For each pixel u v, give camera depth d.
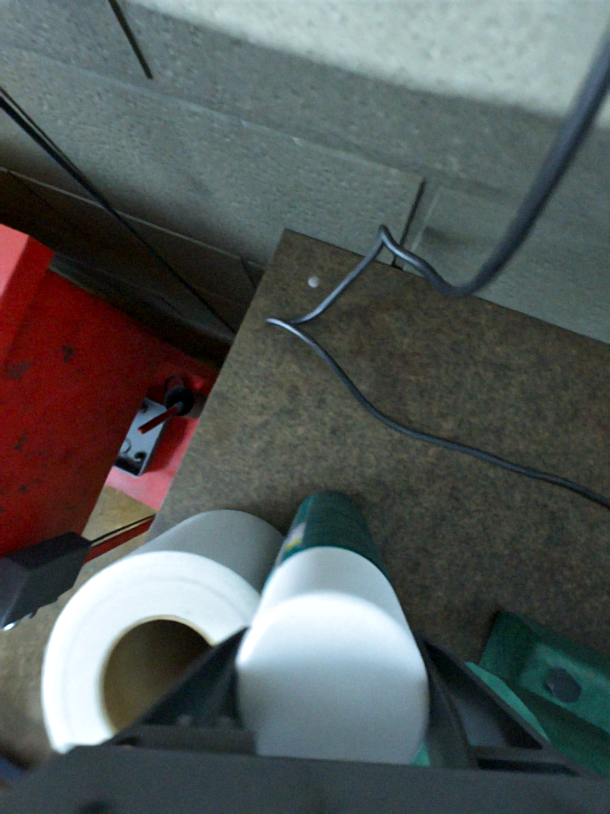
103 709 0.178
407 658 0.092
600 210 0.168
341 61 0.152
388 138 0.178
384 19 0.131
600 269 0.202
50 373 0.406
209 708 0.081
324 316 0.293
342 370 0.267
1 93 0.289
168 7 0.161
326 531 0.155
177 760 0.054
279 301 0.298
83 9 0.180
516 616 0.244
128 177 0.337
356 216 0.249
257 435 0.290
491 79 0.135
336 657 0.093
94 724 0.178
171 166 0.287
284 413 0.289
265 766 0.053
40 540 0.509
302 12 0.140
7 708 1.210
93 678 0.180
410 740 0.090
